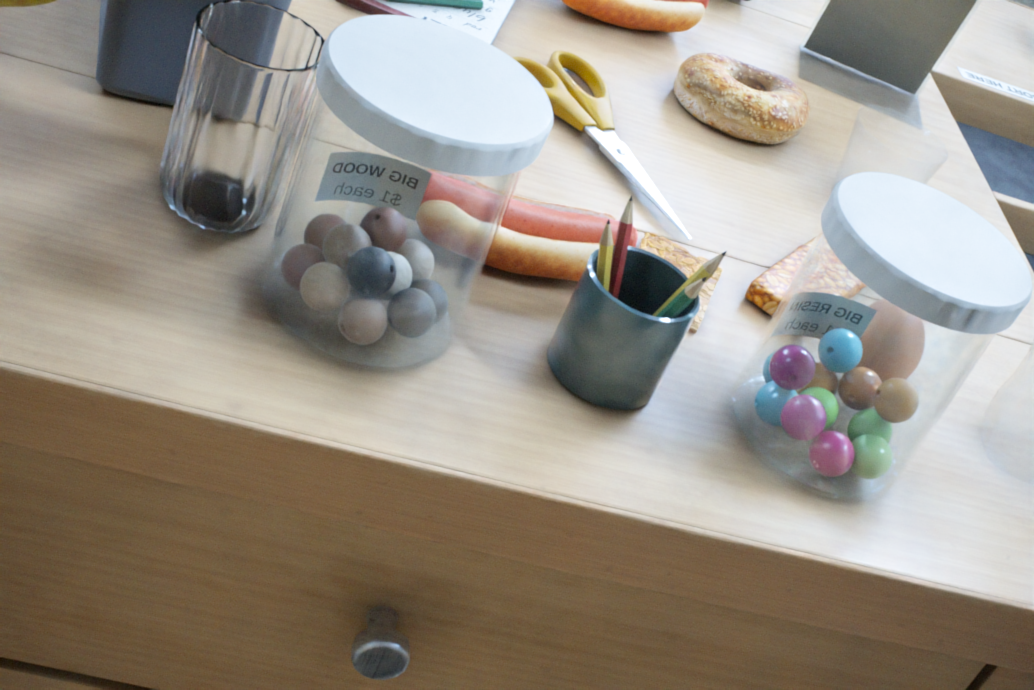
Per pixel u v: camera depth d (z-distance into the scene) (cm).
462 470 70.6
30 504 75.4
